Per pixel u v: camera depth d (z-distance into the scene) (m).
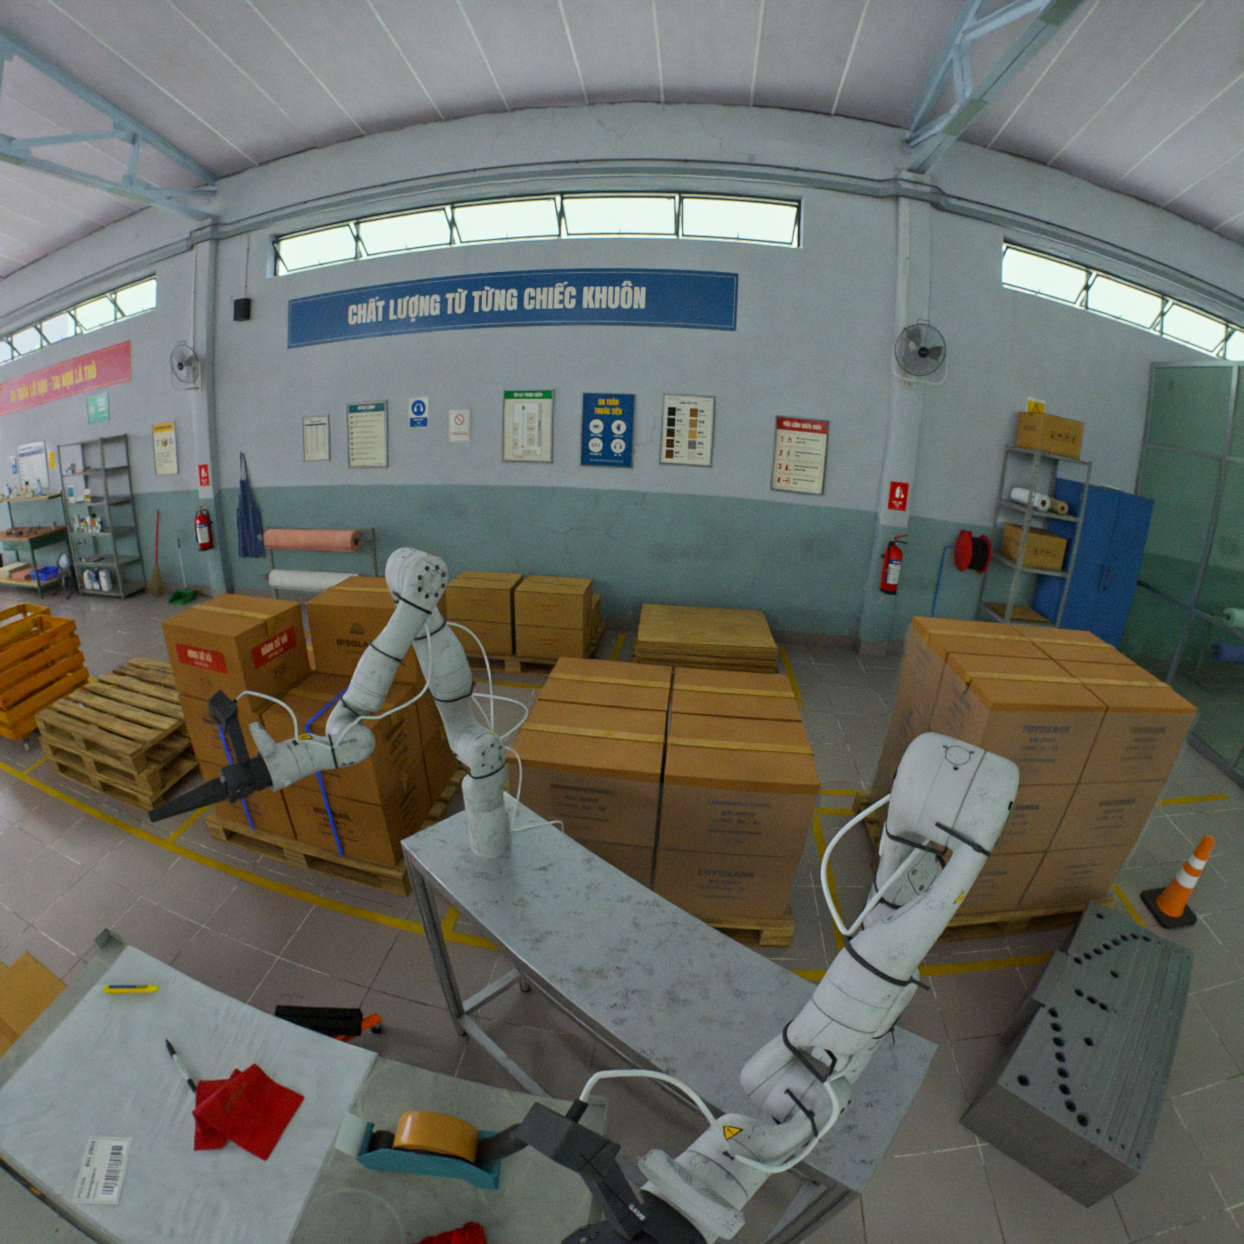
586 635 4.322
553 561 5.060
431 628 1.052
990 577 4.658
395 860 2.171
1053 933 1.916
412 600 0.944
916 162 3.310
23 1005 0.701
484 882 1.192
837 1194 0.581
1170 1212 0.731
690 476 4.688
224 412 4.866
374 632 2.282
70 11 1.537
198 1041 0.608
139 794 2.272
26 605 3.144
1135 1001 1.254
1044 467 4.257
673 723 2.172
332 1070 0.633
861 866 2.466
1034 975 1.730
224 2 1.949
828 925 2.133
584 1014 0.899
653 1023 0.876
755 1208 1.060
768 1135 0.346
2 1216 0.254
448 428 4.746
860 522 4.651
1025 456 4.254
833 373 4.264
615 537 4.930
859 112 3.355
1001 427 4.206
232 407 4.841
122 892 1.801
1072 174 3.272
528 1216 0.477
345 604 2.260
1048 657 2.025
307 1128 0.534
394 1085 0.634
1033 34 1.574
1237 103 1.775
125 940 1.583
